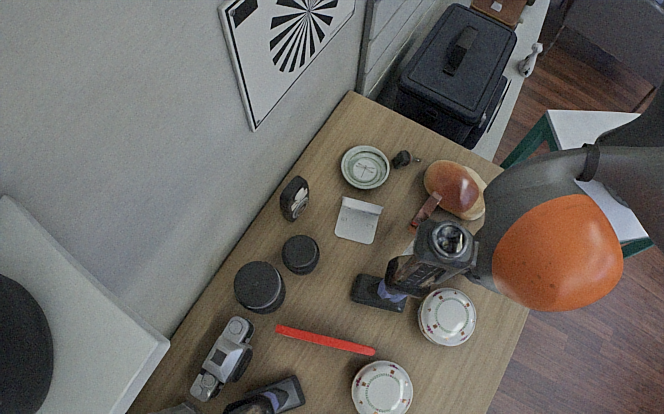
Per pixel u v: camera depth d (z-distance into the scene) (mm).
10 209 202
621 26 1449
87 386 162
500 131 1072
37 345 149
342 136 776
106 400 160
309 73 595
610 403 1200
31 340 145
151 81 299
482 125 901
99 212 318
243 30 368
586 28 1604
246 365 569
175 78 325
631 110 1831
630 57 1537
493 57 868
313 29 509
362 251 675
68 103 233
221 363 512
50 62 203
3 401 116
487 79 836
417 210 708
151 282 467
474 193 669
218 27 340
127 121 297
